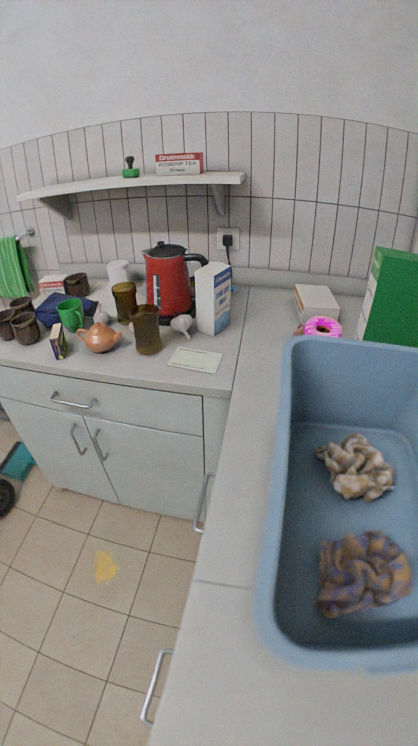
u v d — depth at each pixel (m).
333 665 0.159
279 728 0.198
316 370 0.572
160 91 0.856
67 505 1.377
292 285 1.167
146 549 1.209
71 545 1.205
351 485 0.447
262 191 1.002
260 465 0.563
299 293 0.998
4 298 1.540
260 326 0.960
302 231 1.052
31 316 0.936
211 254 1.182
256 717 0.216
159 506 1.207
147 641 0.873
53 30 0.727
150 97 0.873
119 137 0.975
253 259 1.157
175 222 1.135
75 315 0.923
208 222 1.111
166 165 0.878
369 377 0.549
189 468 0.981
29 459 1.538
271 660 0.284
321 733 0.180
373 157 0.835
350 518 0.449
